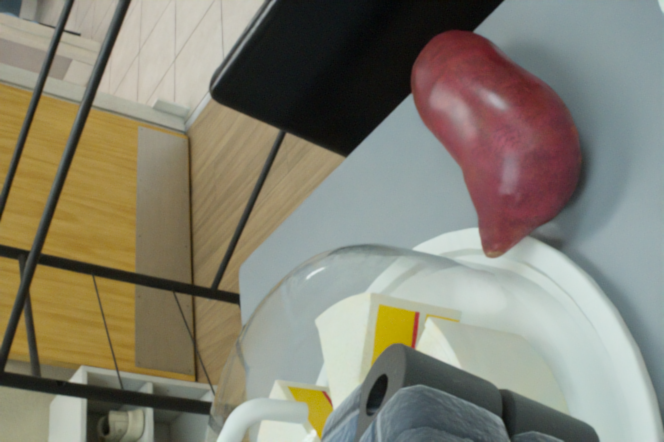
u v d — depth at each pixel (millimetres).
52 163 2735
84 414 2171
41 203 2633
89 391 1572
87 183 2776
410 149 618
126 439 2301
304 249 719
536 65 520
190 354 2663
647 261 417
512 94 445
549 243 479
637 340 412
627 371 394
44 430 2407
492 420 114
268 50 700
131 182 2884
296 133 778
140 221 2820
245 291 798
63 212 2664
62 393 1546
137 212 2832
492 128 446
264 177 2053
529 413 123
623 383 394
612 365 408
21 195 2605
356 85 732
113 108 3068
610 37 469
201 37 3308
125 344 2550
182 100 3328
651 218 420
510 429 121
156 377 2353
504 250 467
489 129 447
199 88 3190
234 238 2108
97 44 4825
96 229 2704
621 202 440
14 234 2520
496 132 445
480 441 109
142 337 2596
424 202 590
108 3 4922
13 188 2600
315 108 753
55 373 2521
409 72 722
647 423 377
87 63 4778
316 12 670
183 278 2801
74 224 2665
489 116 447
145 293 2686
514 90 446
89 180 2787
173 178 2999
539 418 123
